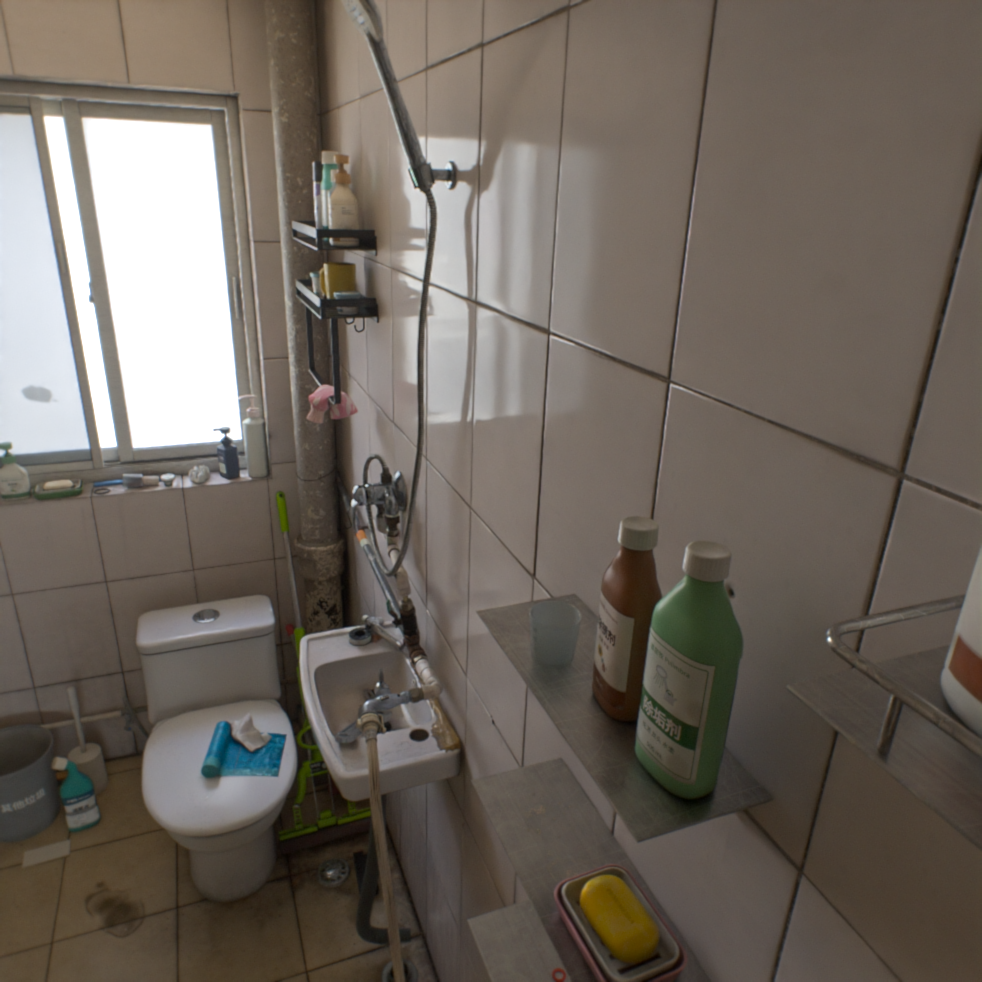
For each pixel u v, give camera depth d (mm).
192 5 1874
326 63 1924
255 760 1960
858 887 535
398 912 2037
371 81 1531
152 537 2317
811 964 590
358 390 2000
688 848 738
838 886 553
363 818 2265
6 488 2140
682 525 687
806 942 592
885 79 445
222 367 2368
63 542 2227
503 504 1101
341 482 2332
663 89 642
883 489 478
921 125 427
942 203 420
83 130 2016
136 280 2194
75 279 2163
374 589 2094
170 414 2363
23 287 2061
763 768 618
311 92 1913
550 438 929
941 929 473
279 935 1964
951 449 432
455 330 1216
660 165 658
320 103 2062
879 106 450
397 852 2207
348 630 1809
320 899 2067
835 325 499
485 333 1093
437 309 1291
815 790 564
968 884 452
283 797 1882
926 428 445
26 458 2219
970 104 399
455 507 1318
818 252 506
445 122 1152
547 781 959
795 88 509
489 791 940
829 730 544
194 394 2367
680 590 566
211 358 2347
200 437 2422
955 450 430
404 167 1381
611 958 736
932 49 416
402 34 1304
